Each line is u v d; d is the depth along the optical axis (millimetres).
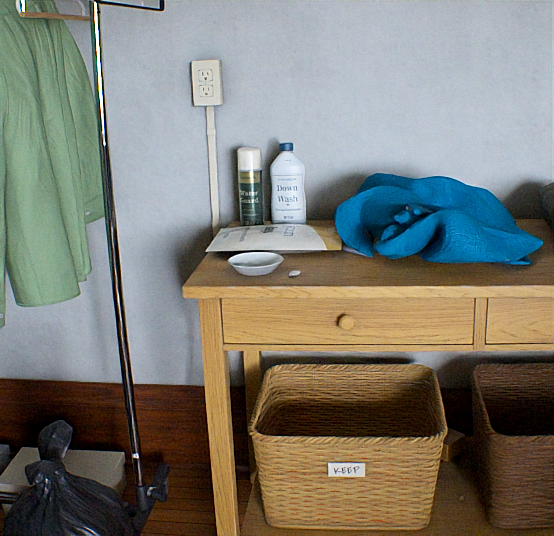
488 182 1875
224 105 1899
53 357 2159
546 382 1862
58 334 2136
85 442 2206
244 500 2015
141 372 2137
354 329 1436
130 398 1739
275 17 1822
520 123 1823
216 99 1856
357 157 1897
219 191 1963
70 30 1887
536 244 1440
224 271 1503
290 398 1954
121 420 2168
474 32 1775
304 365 1931
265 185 1945
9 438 2238
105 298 2086
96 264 2061
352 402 1935
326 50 1831
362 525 1633
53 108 1565
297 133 1898
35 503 1326
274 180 1806
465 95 1821
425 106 1841
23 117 1418
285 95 1874
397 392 1917
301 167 1797
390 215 1542
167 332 2092
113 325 2106
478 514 1664
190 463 2181
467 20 1769
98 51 1521
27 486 1902
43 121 1486
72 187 1654
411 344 1434
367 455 1560
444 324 1412
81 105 1831
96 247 2046
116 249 1642
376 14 1792
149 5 1847
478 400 1689
